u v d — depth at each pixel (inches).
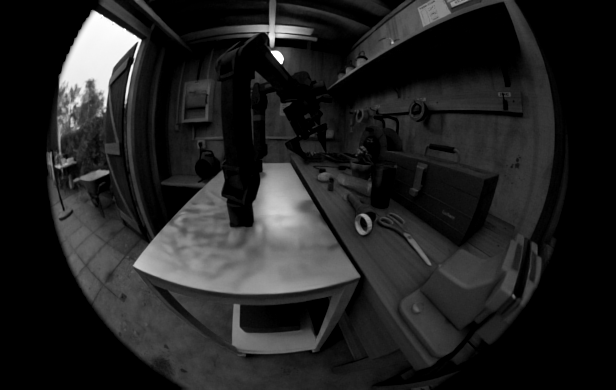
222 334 14.14
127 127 23.85
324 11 33.20
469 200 7.75
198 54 43.42
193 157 51.92
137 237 31.15
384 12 29.67
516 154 6.41
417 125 26.99
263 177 26.95
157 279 4.15
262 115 28.12
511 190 6.97
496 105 8.77
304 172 32.80
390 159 20.48
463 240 7.55
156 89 34.16
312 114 30.60
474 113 13.51
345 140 63.56
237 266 7.62
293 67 53.95
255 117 27.78
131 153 25.82
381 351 3.36
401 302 4.65
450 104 17.59
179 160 50.46
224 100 10.30
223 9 31.41
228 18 37.66
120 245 20.77
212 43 46.18
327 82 57.93
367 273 7.80
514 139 6.64
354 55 50.45
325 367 9.20
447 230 9.56
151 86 32.14
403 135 31.52
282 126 57.79
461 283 2.78
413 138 28.43
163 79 38.72
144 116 32.25
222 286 5.75
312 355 12.70
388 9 25.38
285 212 15.51
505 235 5.10
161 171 45.13
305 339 13.80
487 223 8.67
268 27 37.82
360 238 11.72
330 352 13.34
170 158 49.15
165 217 42.28
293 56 52.93
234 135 10.74
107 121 22.27
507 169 8.03
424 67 22.08
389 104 34.54
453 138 18.42
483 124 12.10
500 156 9.36
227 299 5.55
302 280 7.23
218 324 16.60
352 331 14.71
